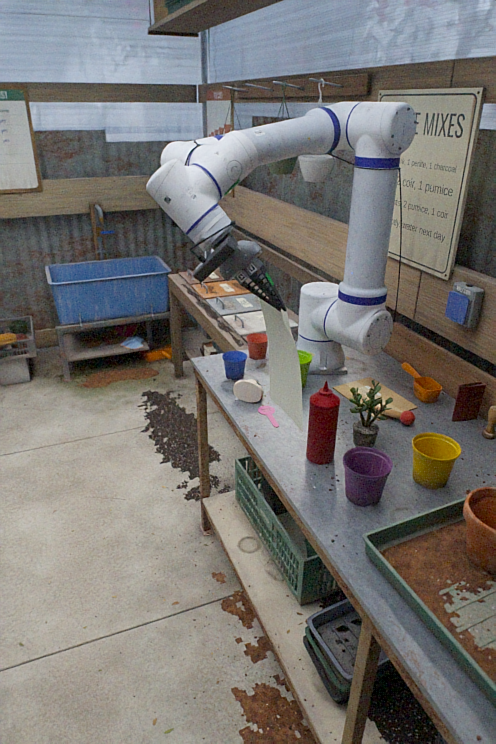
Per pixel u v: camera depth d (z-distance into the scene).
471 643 0.938
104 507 2.500
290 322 2.616
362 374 1.896
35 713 1.641
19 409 3.292
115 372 3.752
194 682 1.741
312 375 1.886
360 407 1.406
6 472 2.728
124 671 1.772
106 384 3.595
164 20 2.831
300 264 2.890
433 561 1.108
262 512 1.965
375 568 1.100
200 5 2.332
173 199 1.124
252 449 1.501
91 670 1.773
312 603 1.792
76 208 3.701
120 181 3.736
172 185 1.114
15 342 3.438
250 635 1.900
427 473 1.305
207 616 1.970
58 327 3.464
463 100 1.509
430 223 1.723
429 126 1.652
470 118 1.497
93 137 3.633
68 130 3.552
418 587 1.047
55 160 3.595
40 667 1.779
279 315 1.287
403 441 1.519
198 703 1.678
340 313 1.704
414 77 1.696
